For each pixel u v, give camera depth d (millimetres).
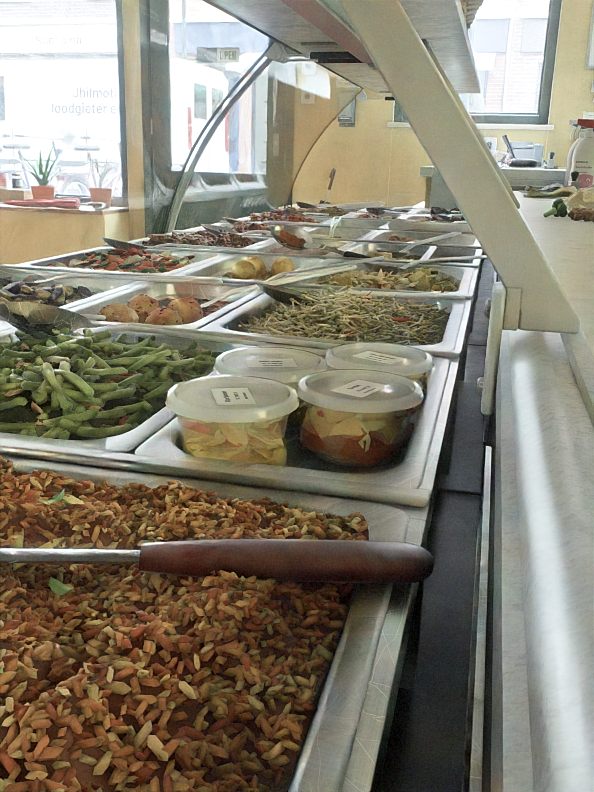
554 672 159
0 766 218
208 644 277
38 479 417
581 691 149
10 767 213
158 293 1116
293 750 244
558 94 4712
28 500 376
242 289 1073
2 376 561
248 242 1695
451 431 746
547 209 1765
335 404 489
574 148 2835
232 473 440
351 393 511
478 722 303
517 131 4822
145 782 222
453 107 431
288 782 240
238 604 292
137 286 1078
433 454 494
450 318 917
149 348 702
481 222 443
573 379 383
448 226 2027
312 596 323
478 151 434
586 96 4678
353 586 339
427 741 409
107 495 418
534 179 3022
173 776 223
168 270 1318
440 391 625
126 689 244
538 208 1796
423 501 415
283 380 545
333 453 509
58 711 227
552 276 442
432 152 440
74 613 318
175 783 215
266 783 238
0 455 447
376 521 395
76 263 1295
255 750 249
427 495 419
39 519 377
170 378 632
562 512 222
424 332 823
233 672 270
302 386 513
